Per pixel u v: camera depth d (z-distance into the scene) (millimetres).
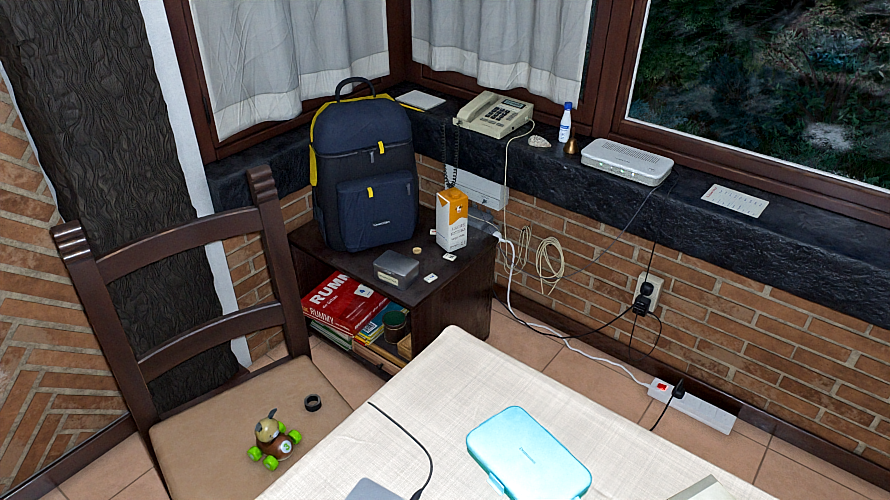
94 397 1732
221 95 1643
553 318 2265
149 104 1417
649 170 1658
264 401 1403
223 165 1740
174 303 1671
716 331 1867
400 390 1049
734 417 1904
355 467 927
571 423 998
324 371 2097
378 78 2188
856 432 1729
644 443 965
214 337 1410
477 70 2030
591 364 2137
